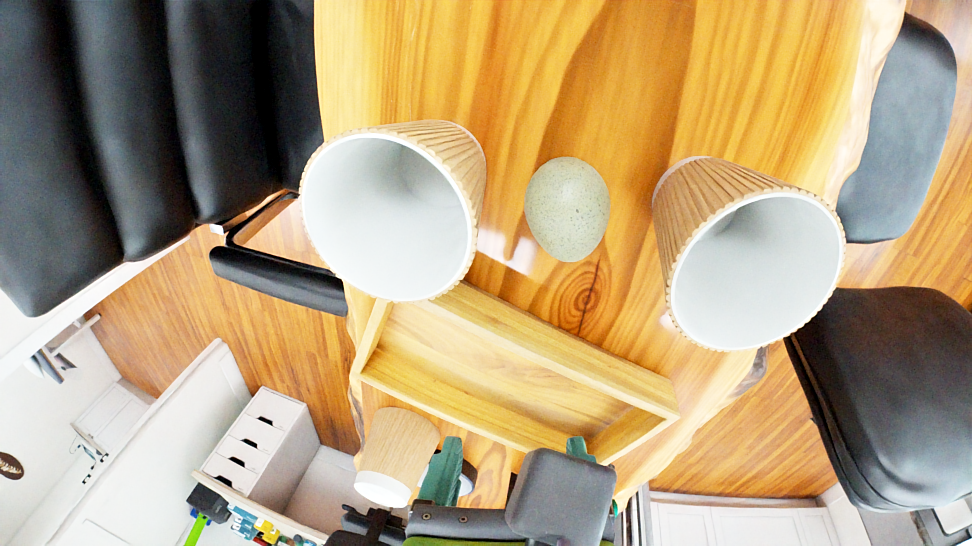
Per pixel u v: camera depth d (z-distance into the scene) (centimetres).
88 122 28.7
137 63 30.9
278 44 47.8
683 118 22.2
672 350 32.7
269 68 50.6
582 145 24.8
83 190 29.4
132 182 35.8
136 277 184.7
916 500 20.2
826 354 34.3
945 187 70.9
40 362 180.0
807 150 20.9
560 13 20.5
